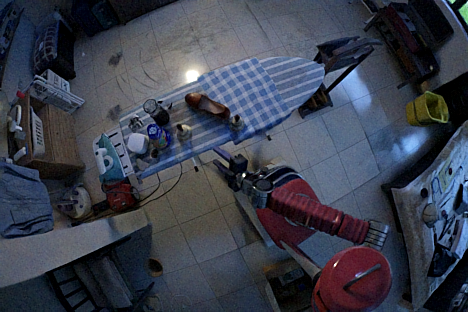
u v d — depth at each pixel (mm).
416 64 1790
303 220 671
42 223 1000
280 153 2080
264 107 1194
